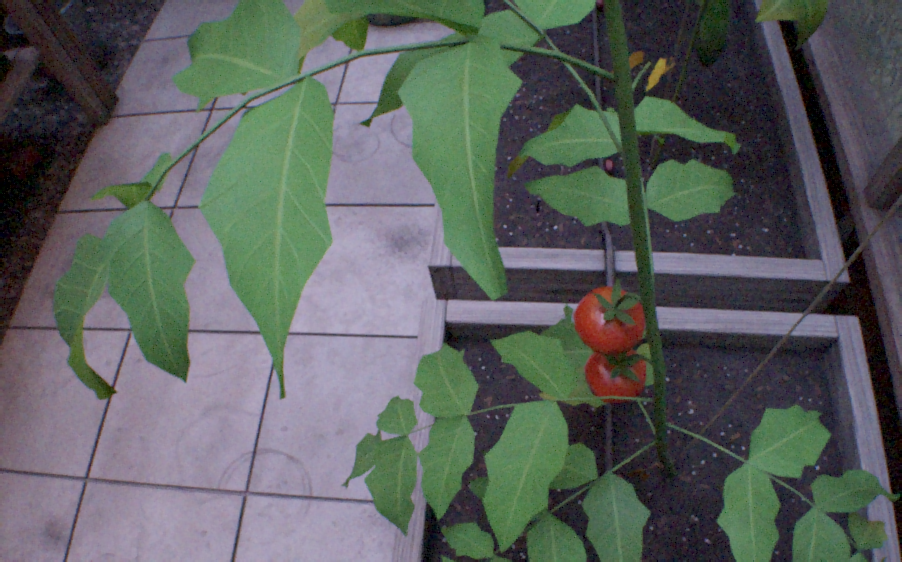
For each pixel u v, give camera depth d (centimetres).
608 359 47.9
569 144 46.0
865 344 92.8
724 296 96.0
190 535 120.3
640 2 125.4
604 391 48.9
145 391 134.3
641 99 112.7
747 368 89.4
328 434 127.8
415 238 146.8
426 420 83.5
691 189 41.4
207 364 136.2
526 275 94.7
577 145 45.4
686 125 47.4
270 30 18.1
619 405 88.0
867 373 82.6
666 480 83.1
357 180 155.6
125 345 140.0
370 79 171.5
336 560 117.0
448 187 18.0
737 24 121.0
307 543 118.6
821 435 51.3
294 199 16.5
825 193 95.8
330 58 176.8
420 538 77.1
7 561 119.6
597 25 120.0
